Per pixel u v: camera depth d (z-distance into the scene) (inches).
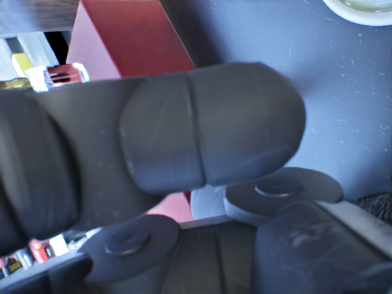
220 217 2.21
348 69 7.86
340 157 8.96
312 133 9.38
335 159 9.11
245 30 9.84
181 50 12.13
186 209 9.82
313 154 9.64
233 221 2.05
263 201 2.06
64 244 100.88
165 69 11.16
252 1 9.25
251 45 9.88
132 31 10.87
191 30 11.75
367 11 6.51
